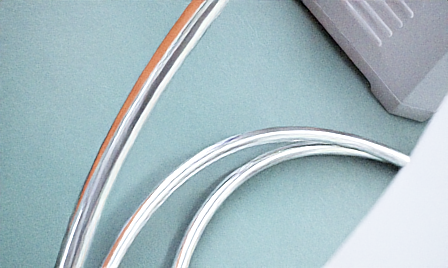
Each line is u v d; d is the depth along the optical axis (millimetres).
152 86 119
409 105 263
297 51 262
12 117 214
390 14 251
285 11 267
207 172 231
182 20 119
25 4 229
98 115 224
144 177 222
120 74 232
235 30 255
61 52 228
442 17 243
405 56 255
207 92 242
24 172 209
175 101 236
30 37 226
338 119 257
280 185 239
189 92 239
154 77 119
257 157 235
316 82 260
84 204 122
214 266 220
